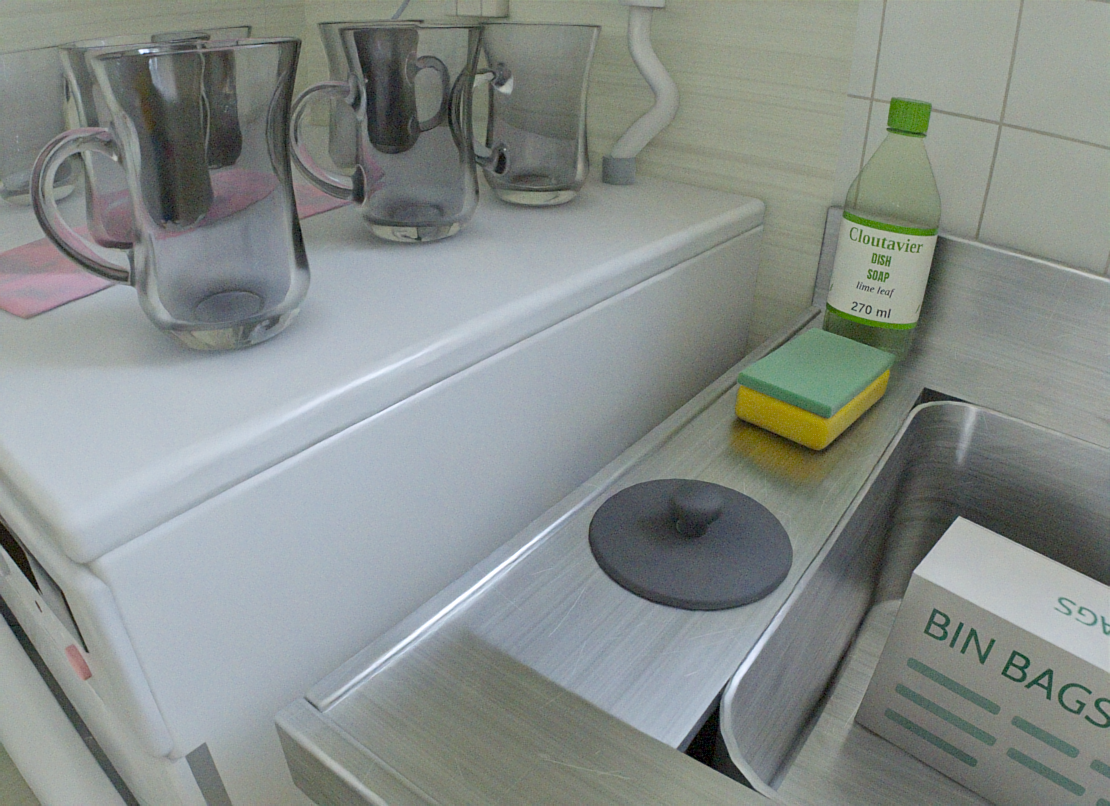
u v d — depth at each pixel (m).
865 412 0.483
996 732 0.391
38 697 0.414
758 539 0.358
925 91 0.525
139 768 0.339
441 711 0.273
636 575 0.336
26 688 0.413
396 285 0.403
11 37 0.631
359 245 0.464
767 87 0.605
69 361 0.317
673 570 0.337
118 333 0.344
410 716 0.270
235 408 0.284
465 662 0.295
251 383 0.302
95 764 0.412
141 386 0.298
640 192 0.605
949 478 0.521
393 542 0.360
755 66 0.603
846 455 0.436
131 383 0.300
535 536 0.360
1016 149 0.501
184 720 0.284
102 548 0.235
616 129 0.706
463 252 0.455
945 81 0.513
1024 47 0.469
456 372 0.360
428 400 0.348
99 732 0.384
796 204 0.631
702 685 0.287
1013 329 0.541
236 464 0.271
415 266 0.431
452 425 0.368
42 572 0.257
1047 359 0.532
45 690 0.418
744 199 0.602
